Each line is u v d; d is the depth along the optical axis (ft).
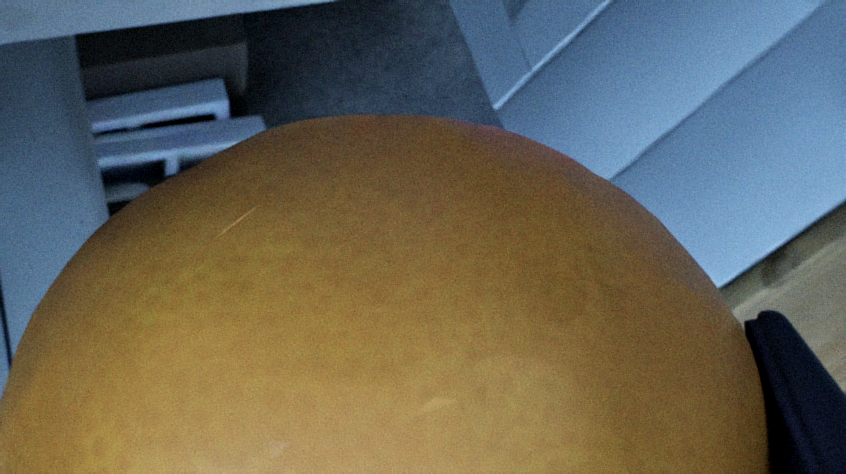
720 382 0.289
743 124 2.985
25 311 1.449
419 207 0.274
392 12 5.790
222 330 0.257
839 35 2.827
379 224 0.270
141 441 0.255
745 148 2.973
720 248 2.990
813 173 2.832
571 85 3.405
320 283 0.260
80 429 0.268
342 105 6.276
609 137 3.284
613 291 0.276
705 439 0.278
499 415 0.249
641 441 0.265
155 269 0.275
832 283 2.971
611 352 0.267
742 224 2.953
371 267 0.262
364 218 0.271
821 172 2.818
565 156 0.319
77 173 1.555
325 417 0.248
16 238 1.497
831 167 2.801
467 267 0.263
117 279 0.283
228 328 0.257
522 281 0.264
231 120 4.584
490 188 0.282
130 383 0.261
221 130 4.554
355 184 0.280
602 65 3.333
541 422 0.251
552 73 3.462
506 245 0.269
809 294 2.988
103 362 0.269
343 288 0.259
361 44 5.919
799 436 0.297
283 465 0.247
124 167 4.584
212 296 0.262
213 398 0.252
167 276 0.271
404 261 0.263
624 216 0.304
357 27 5.808
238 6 1.279
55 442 0.274
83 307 0.288
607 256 0.283
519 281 0.264
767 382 0.317
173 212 0.288
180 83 4.538
